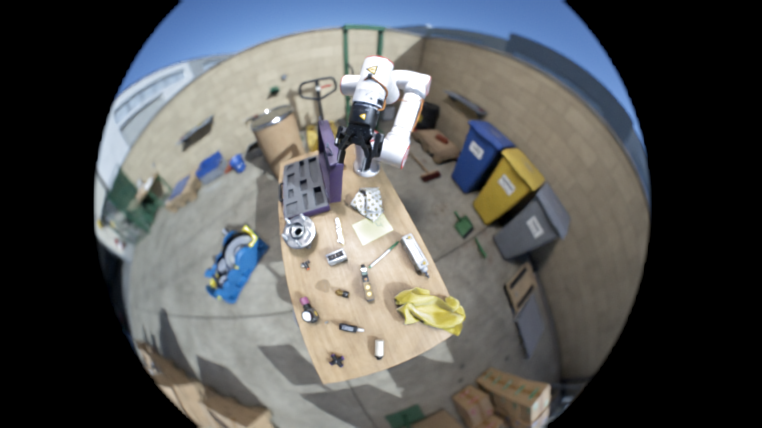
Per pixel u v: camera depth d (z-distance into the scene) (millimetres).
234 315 924
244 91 1500
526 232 1023
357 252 599
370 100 305
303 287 506
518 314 960
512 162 1020
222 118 1592
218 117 1525
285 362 776
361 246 614
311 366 802
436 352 909
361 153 710
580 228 591
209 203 1677
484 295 1186
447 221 1685
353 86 391
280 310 1080
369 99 304
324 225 657
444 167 2196
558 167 806
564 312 591
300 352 871
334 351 376
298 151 1742
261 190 1847
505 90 1090
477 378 638
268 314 1035
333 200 645
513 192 1116
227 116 1632
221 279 901
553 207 722
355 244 617
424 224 1659
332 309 470
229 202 1711
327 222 666
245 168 2115
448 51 1494
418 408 530
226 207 1660
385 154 660
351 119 333
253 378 554
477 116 1731
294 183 723
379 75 278
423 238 1568
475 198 1896
